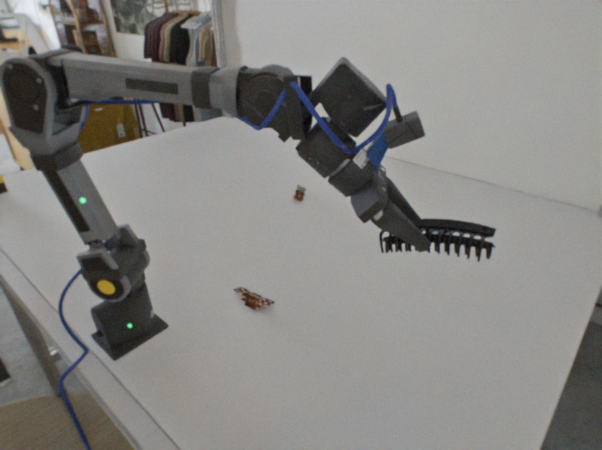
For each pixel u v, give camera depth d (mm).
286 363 625
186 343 663
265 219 1016
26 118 474
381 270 827
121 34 4036
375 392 578
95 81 460
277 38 1498
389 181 533
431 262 848
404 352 640
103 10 4045
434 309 725
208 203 1097
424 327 687
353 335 673
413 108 1250
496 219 1000
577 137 995
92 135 2746
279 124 449
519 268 826
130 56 4079
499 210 1040
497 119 1101
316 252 886
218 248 905
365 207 452
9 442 1472
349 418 544
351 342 660
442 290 770
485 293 760
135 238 641
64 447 1453
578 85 953
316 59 1419
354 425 535
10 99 464
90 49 4087
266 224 995
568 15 916
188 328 693
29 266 856
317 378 600
